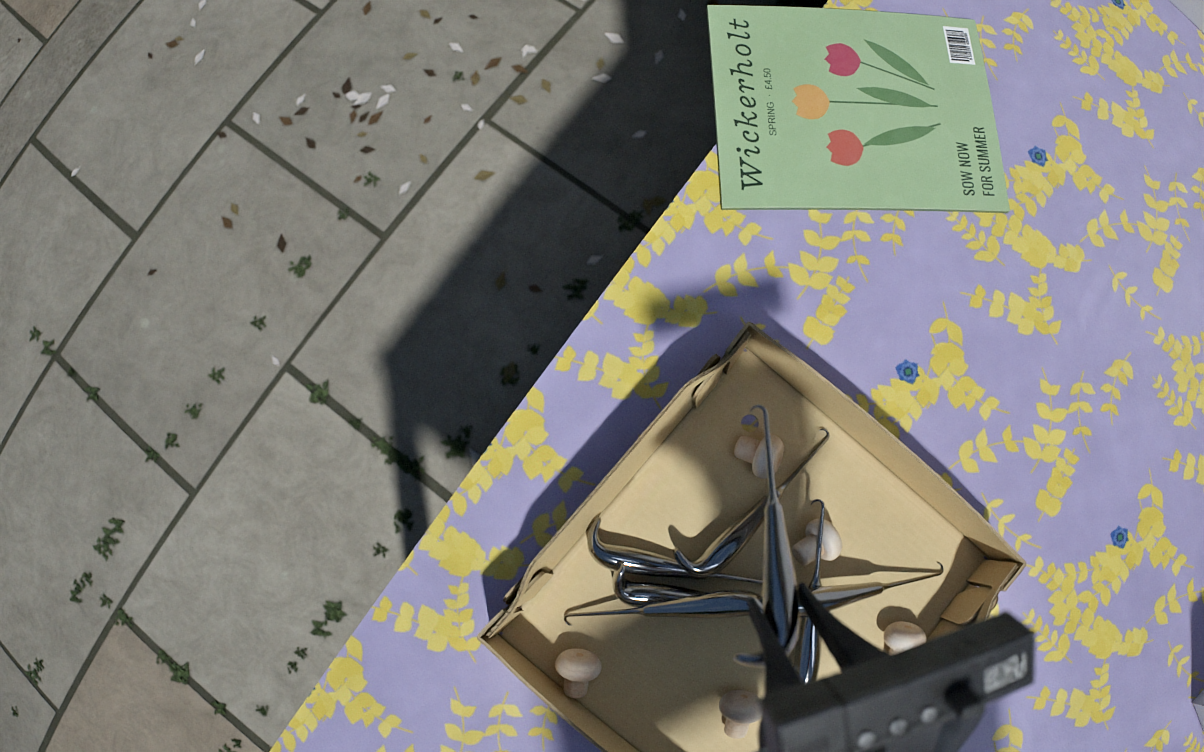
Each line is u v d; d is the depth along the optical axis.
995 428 0.792
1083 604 0.770
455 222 1.707
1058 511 0.782
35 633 1.588
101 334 1.674
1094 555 0.777
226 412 1.655
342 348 1.673
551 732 0.754
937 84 0.829
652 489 0.780
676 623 0.765
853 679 0.373
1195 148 0.835
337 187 1.715
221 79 1.749
